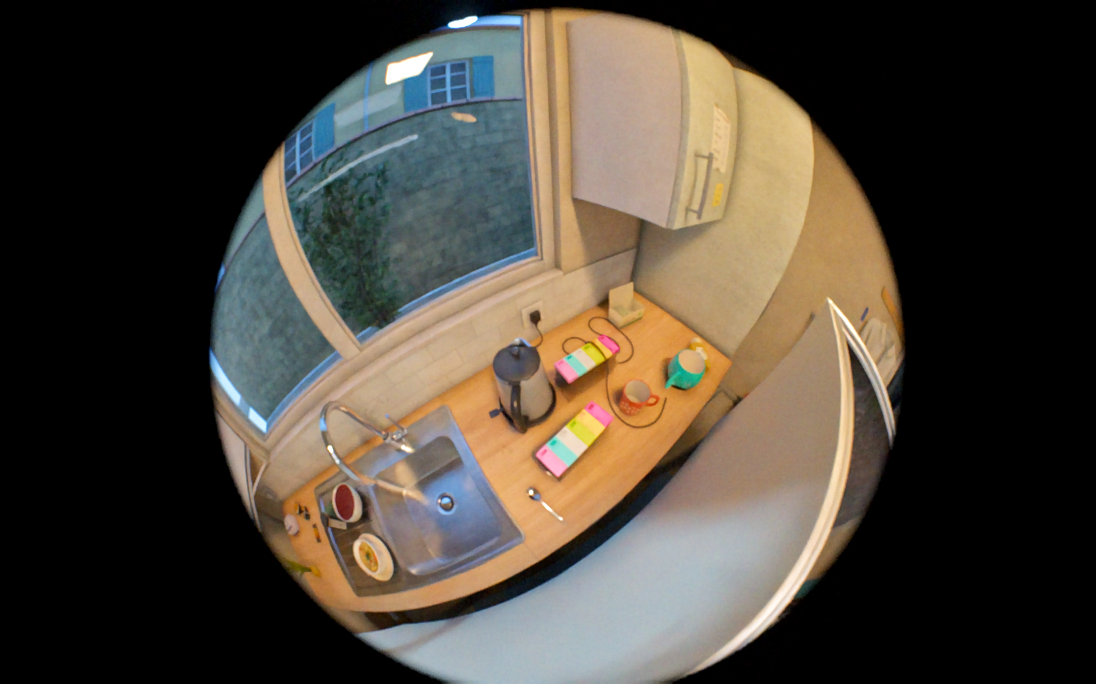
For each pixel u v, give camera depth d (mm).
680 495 397
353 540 339
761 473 182
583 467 565
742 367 1406
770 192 328
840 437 68
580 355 644
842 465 53
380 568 280
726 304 693
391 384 553
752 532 109
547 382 598
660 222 399
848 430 67
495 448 603
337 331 391
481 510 618
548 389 611
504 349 548
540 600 286
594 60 169
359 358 473
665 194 348
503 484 538
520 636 137
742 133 256
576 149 429
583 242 706
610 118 301
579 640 96
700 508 262
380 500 480
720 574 91
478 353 720
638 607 122
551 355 814
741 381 1459
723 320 736
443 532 552
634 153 333
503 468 566
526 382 507
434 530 552
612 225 731
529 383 514
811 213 448
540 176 491
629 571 232
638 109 242
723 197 443
